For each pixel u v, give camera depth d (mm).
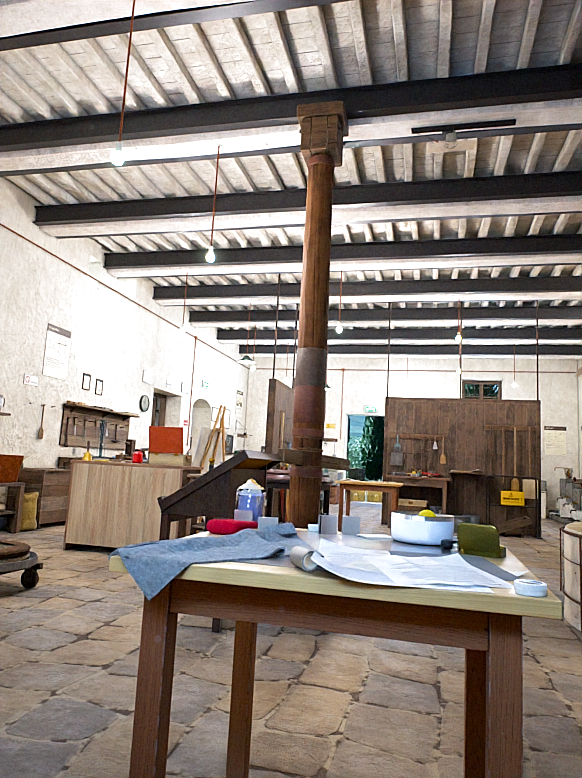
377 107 4610
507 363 14230
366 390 14961
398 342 12619
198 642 2845
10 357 6859
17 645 2653
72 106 5132
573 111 4400
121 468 5317
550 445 13716
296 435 4227
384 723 2043
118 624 3074
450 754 1846
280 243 8266
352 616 991
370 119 4698
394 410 9859
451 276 9252
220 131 5010
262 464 3761
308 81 4751
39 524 6725
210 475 3144
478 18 4002
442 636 953
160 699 1042
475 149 5443
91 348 8492
